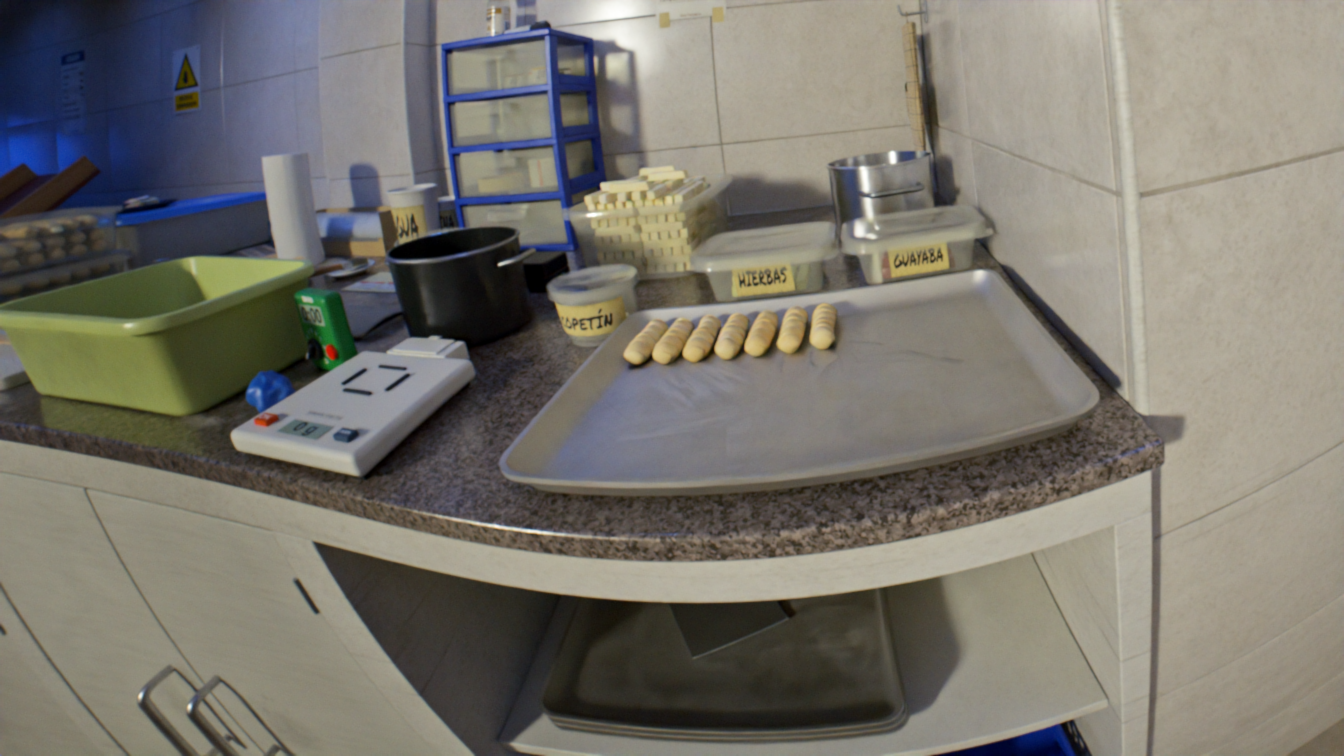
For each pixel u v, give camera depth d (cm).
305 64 60.8
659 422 29.9
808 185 107.8
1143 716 31.0
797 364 40.6
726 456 27.2
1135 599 30.4
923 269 61.9
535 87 72.8
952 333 46.4
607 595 18.8
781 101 106.5
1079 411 29.6
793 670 33.4
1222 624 35.4
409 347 27.5
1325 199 37.6
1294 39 36.7
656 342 41.1
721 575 21.7
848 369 39.9
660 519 20.7
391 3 67.1
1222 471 34.6
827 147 109.4
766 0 105.7
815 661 35.2
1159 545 32.9
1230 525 35.1
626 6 95.7
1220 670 35.8
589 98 89.0
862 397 35.6
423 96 75.1
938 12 93.0
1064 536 28.7
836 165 88.5
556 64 76.0
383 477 13.9
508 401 28.3
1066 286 43.9
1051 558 47.3
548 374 34.1
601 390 32.5
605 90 94.0
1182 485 33.5
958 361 41.0
